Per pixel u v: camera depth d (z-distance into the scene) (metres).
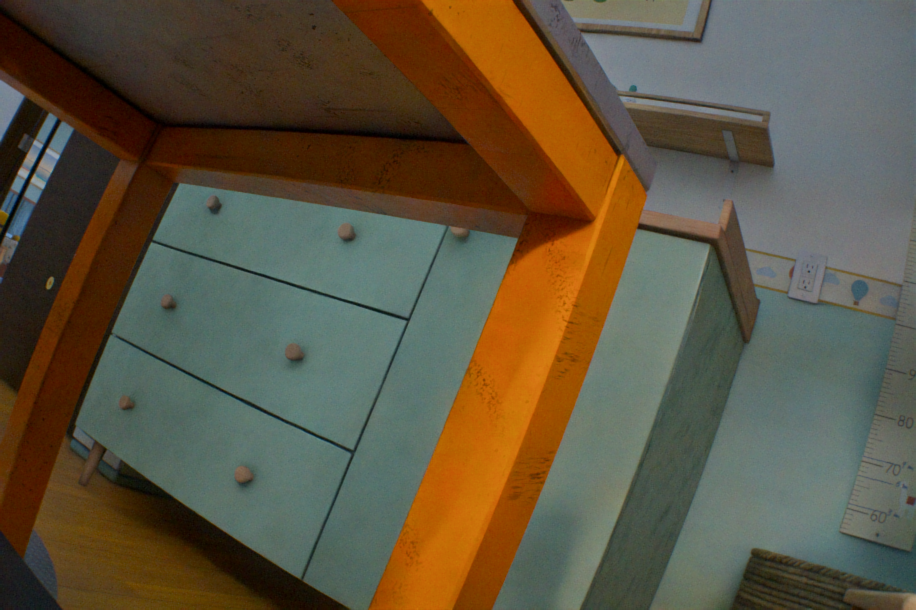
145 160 0.503
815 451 1.370
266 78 0.364
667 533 1.325
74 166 2.735
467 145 0.343
